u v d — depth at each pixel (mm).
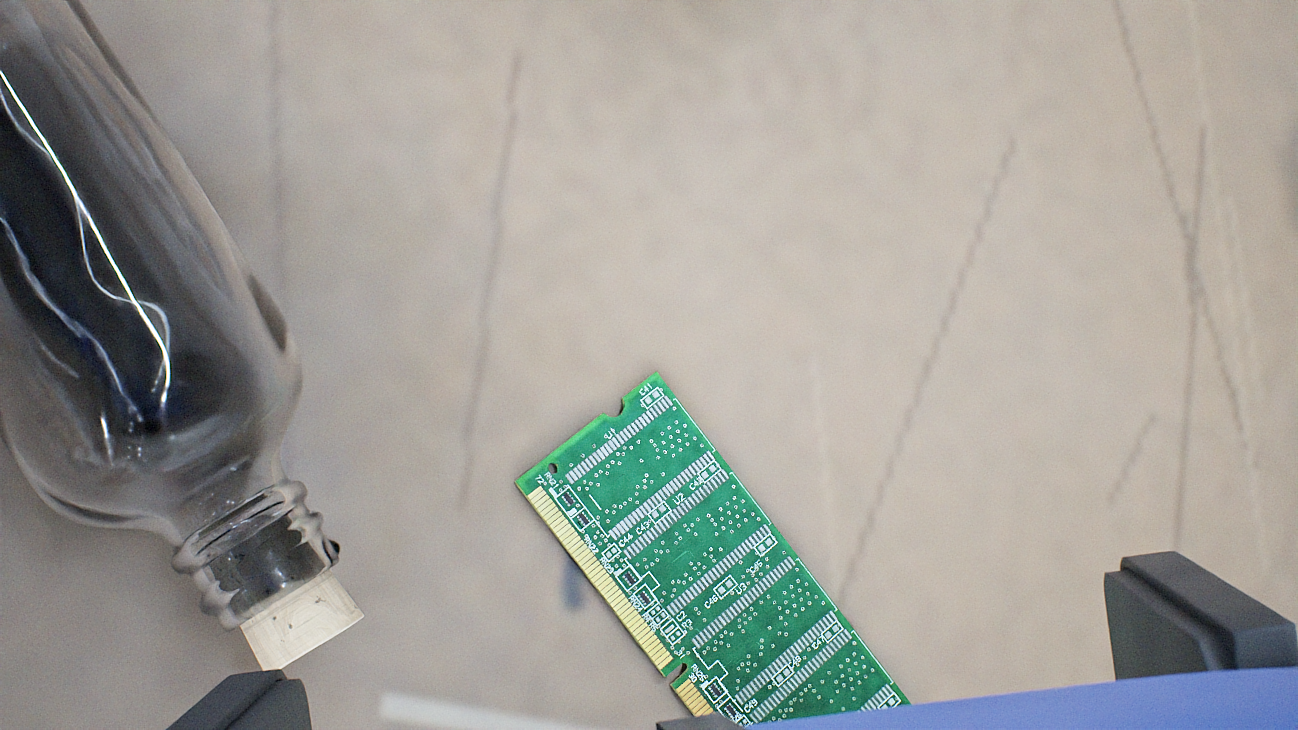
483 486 269
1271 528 309
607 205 285
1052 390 302
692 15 296
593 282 281
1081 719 100
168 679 250
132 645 249
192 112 268
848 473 287
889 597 285
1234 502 308
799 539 282
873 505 287
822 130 299
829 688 277
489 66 284
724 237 290
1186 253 316
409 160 276
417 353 270
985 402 298
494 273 277
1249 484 310
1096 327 307
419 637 261
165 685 250
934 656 285
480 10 285
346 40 278
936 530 290
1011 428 298
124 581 251
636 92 290
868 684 279
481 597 265
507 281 277
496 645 265
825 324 292
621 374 279
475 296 275
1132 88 320
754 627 275
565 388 276
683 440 278
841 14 305
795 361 289
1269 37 331
